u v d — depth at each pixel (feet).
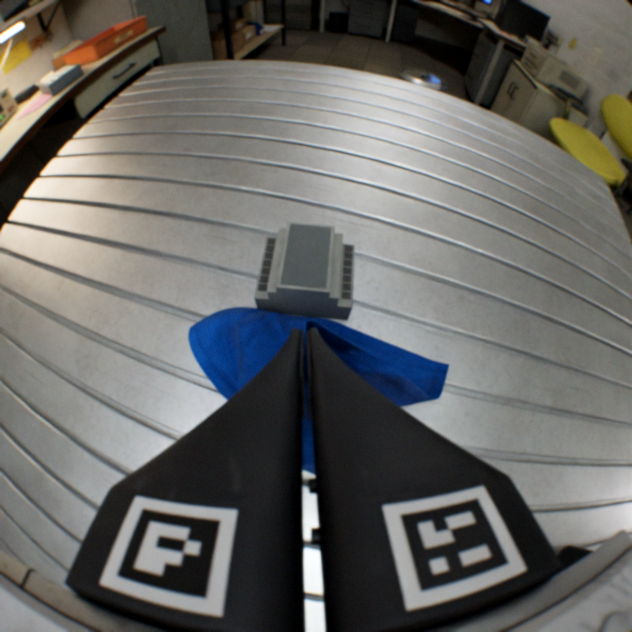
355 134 1.412
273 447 0.181
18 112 1.592
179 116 1.488
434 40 8.328
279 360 0.305
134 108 1.545
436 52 7.911
